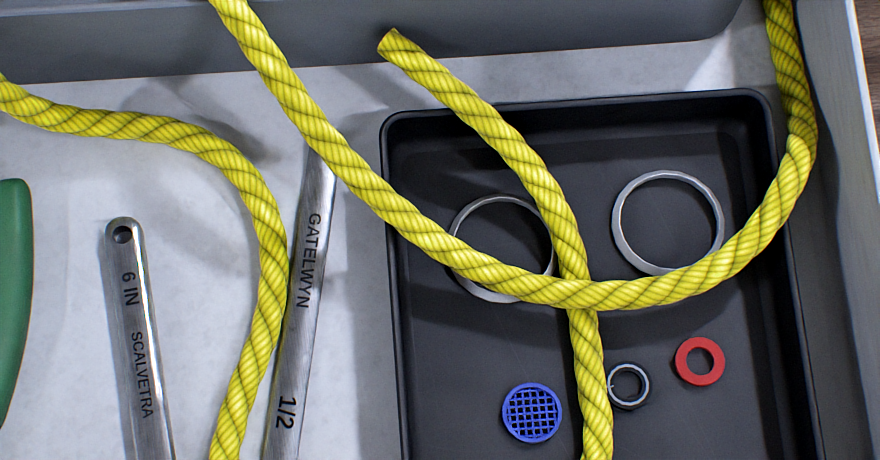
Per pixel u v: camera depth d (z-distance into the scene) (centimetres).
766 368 58.7
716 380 58.5
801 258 60.3
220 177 60.9
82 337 58.9
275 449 57.2
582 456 56.8
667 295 57.1
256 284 59.6
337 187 60.8
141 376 57.5
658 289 57.1
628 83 62.3
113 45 58.3
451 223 60.1
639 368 58.3
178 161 61.0
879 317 55.0
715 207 60.0
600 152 61.1
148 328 58.1
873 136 54.8
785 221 57.6
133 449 57.6
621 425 57.9
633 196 60.6
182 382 58.4
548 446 57.6
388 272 56.8
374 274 59.8
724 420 58.0
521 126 60.5
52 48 58.1
